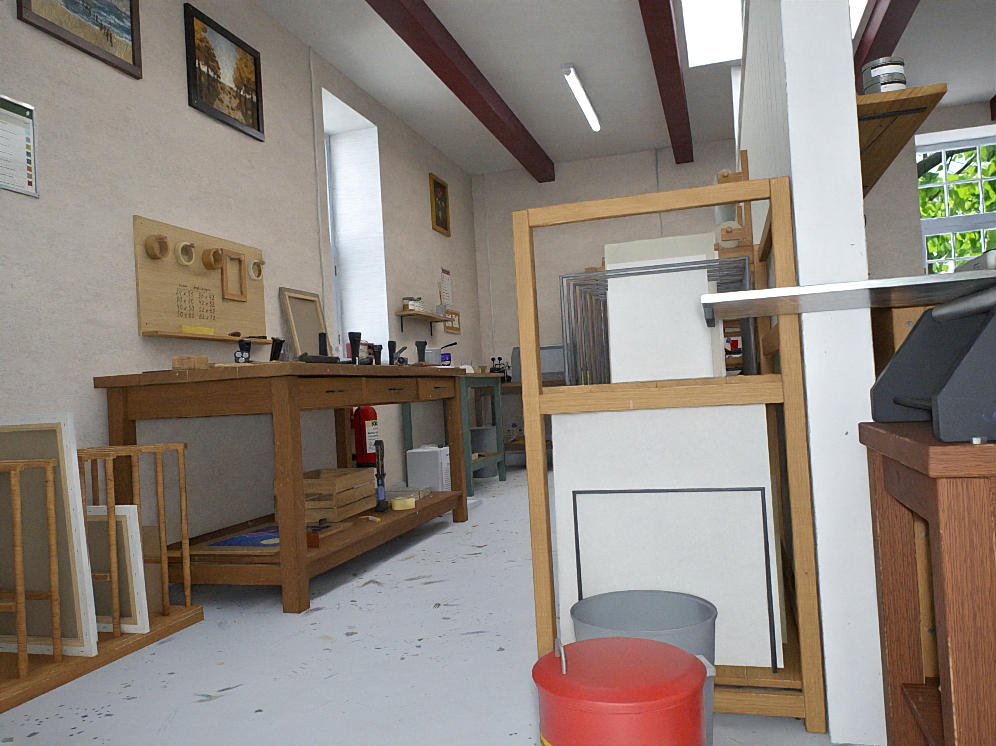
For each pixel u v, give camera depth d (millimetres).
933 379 1364
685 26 4907
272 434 4049
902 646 1363
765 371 2512
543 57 5034
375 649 2262
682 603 1578
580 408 1719
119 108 3142
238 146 3918
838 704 1524
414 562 3410
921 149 6867
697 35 5311
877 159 1993
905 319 1562
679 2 4407
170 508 3280
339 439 4614
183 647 2387
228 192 3813
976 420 958
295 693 1956
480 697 1861
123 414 2919
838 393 1527
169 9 3475
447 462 4683
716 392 1634
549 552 1748
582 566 1847
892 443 1153
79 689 2075
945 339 1359
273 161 4223
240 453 3774
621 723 1034
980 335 958
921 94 1542
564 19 4530
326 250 4734
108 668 2232
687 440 1799
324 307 4636
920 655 1355
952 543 952
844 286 1053
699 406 1646
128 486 2920
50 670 2092
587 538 1849
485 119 5637
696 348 1844
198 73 3626
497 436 6282
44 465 2162
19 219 2657
